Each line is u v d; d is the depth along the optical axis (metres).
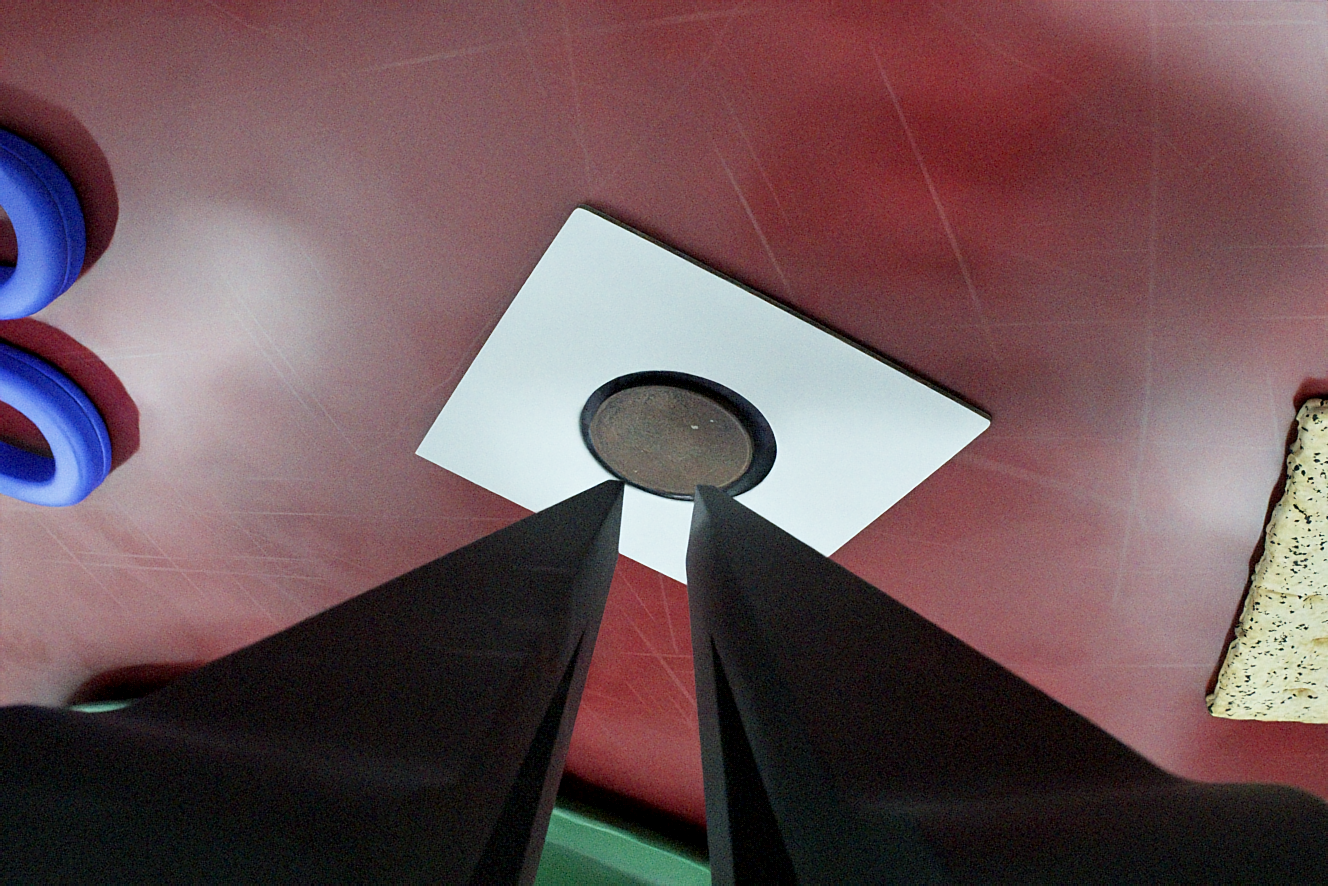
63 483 0.164
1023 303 0.114
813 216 0.113
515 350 0.133
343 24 0.109
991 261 0.111
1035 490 0.130
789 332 0.122
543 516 0.095
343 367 0.144
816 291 0.119
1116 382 0.117
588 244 0.120
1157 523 0.129
